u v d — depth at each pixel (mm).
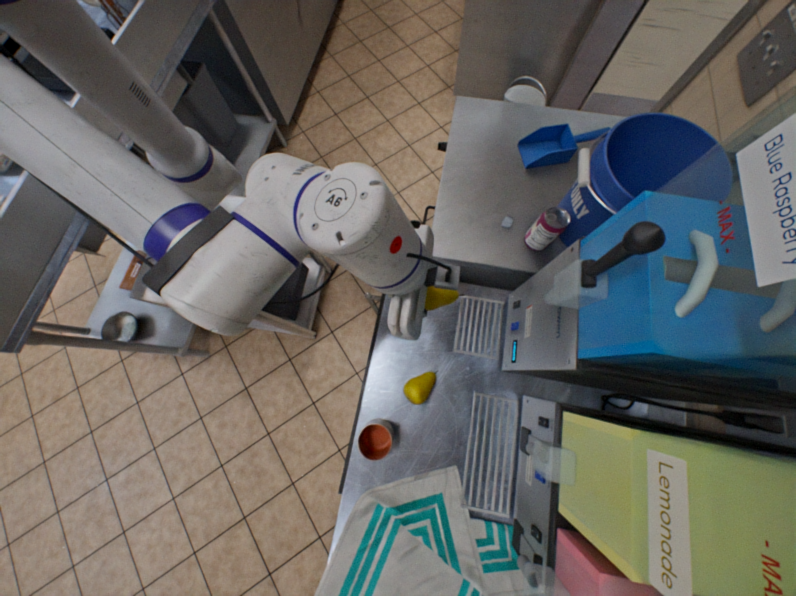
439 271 417
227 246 297
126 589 1344
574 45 1560
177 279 290
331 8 2235
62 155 269
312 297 1572
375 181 253
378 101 2146
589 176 544
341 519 637
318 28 2103
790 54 505
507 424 659
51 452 1527
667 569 197
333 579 605
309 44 2025
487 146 811
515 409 667
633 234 230
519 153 801
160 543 1395
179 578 1352
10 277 766
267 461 1486
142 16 965
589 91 1716
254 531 1399
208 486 1461
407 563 607
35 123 265
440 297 518
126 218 283
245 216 306
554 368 437
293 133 2086
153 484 1470
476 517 630
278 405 1562
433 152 1999
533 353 526
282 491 1445
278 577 1343
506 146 809
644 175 648
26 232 782
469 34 1609
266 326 1536
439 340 742
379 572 604
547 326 487
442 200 766
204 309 289
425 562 606
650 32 1362
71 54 441
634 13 1310
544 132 774
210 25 1396
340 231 247
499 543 613
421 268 363
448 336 744
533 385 704
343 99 2163
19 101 264
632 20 1405
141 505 1444
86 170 273
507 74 1779
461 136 824
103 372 1641
